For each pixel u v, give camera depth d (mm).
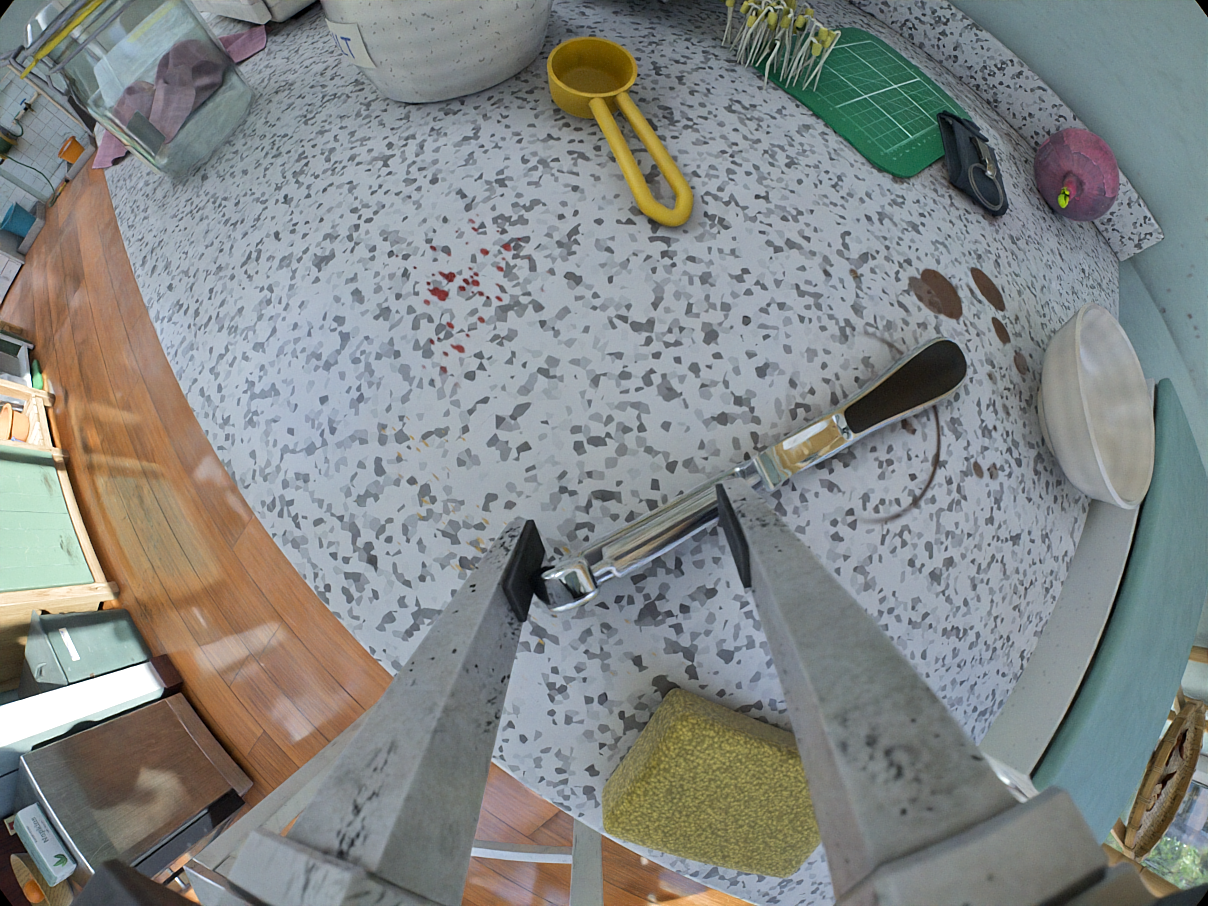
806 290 157
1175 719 223
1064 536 147
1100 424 142
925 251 164
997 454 151
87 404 976
